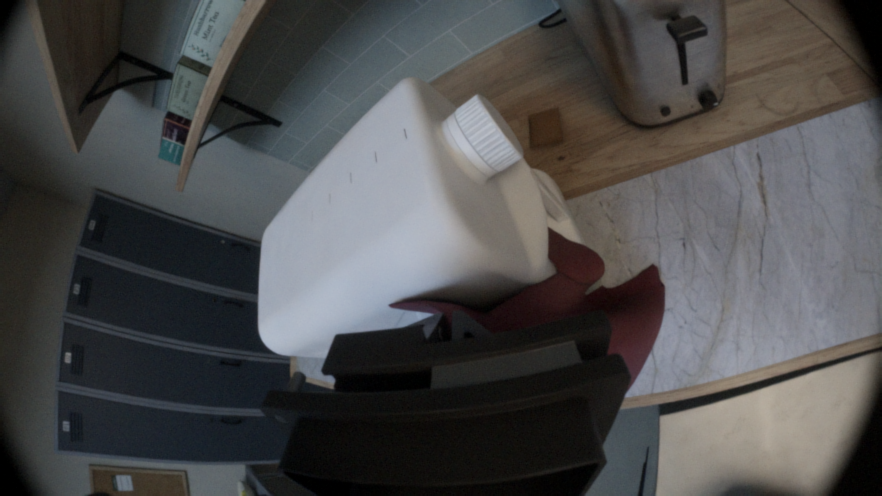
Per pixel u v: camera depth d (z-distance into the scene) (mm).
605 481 769
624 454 771
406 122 177
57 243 750
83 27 173
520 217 209
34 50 197
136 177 790
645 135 288
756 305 163
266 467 1392
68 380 497
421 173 155
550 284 214
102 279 753
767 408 156
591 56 288
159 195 941
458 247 143
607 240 299
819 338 101
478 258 149
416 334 91
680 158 253
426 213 146
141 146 644
